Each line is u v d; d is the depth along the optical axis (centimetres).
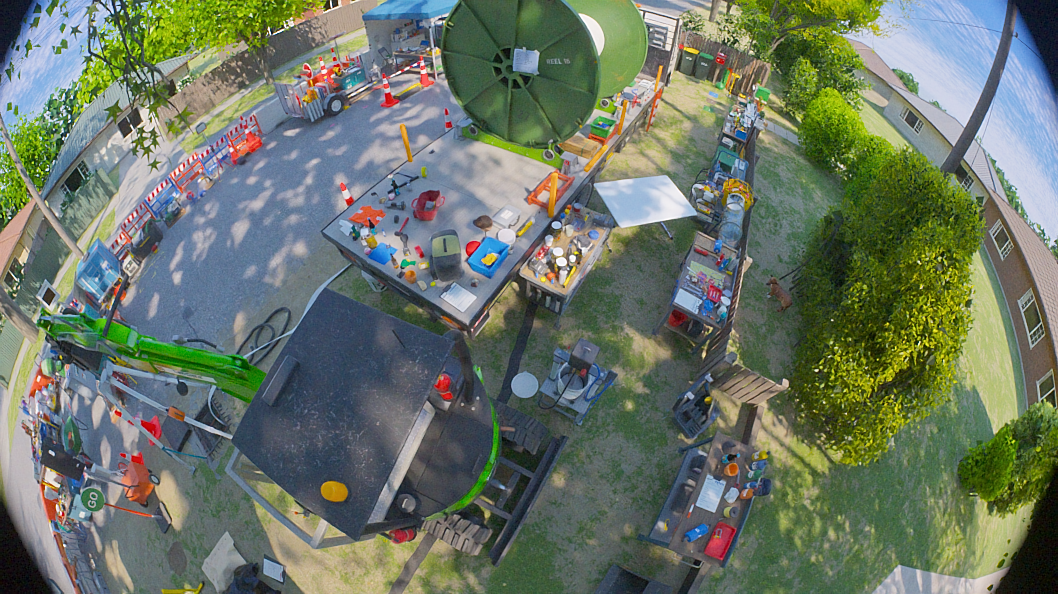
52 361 208.8
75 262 488.5
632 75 487.1
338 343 157.4
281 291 449.0
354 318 166.1
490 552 256.2
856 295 266.8
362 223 381.6
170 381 265.1
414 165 461.3
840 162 629.3
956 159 205.3
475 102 453.0
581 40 310.7
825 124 637.6
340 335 160.1
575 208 426.3
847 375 271.6
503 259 355.6
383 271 351.5
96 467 139.3
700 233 420.9
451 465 219.5
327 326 162.7
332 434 130.7
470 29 361.5
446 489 209.1
